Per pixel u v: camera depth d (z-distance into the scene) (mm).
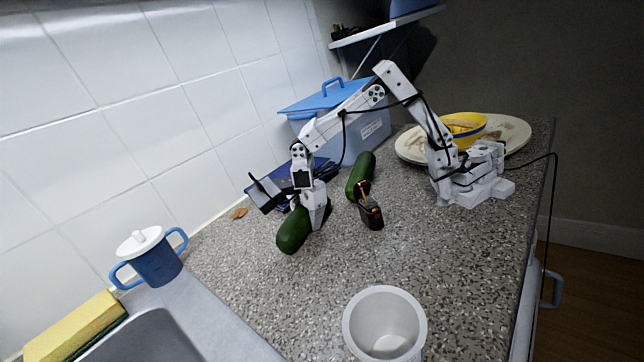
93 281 483
